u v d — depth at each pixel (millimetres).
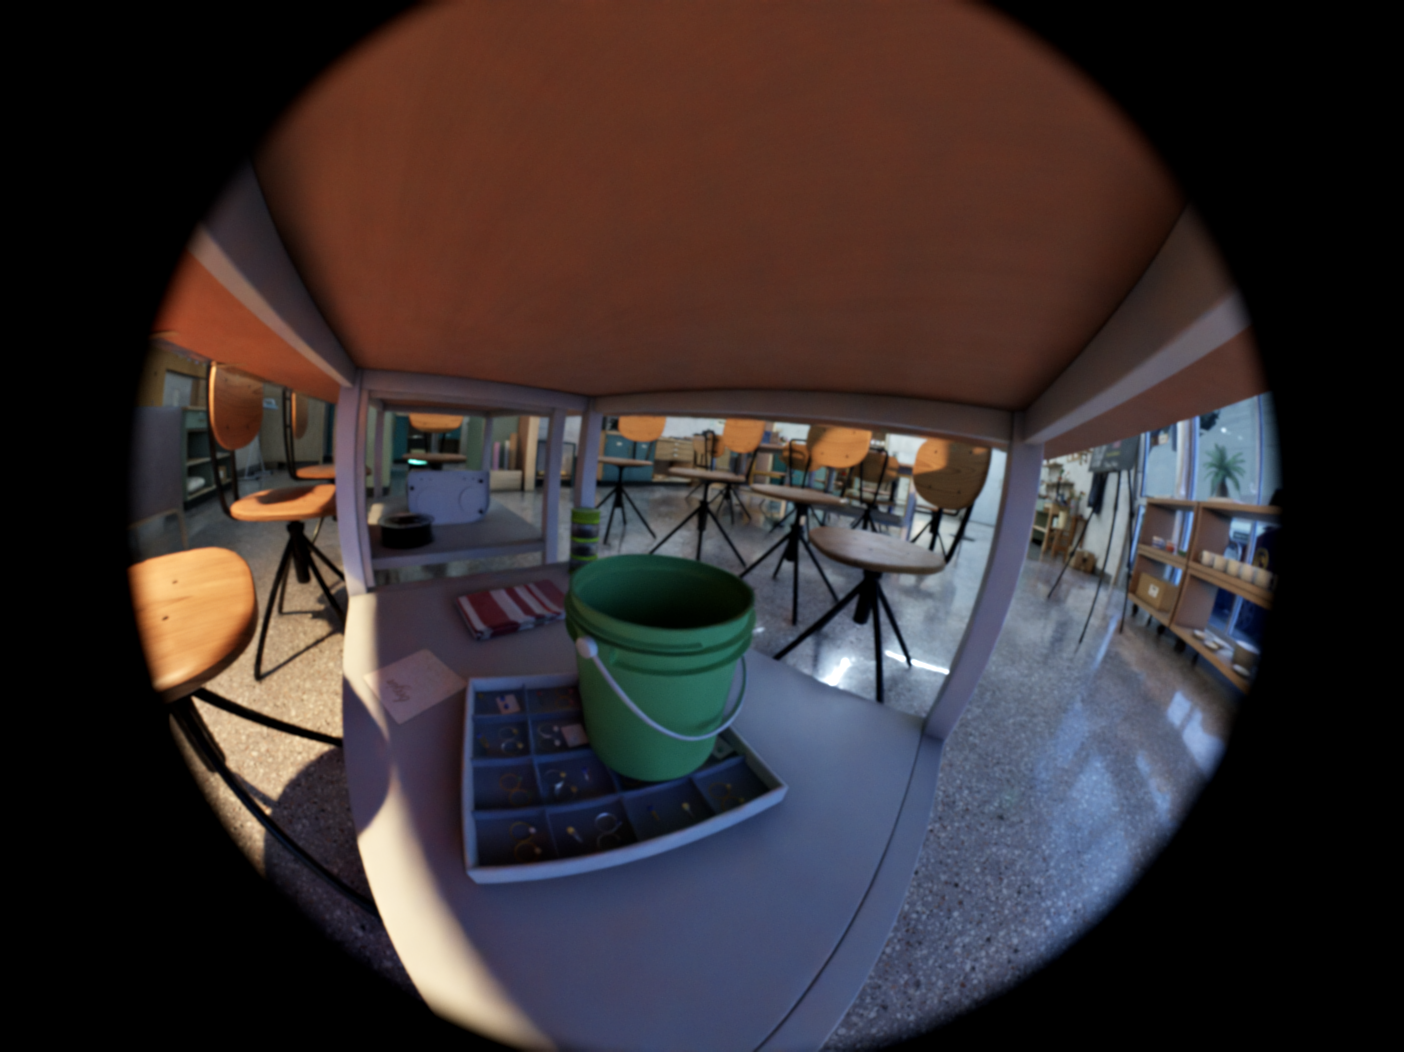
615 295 227
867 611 879
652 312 260
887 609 896
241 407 282
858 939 93
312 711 305
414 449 4666
